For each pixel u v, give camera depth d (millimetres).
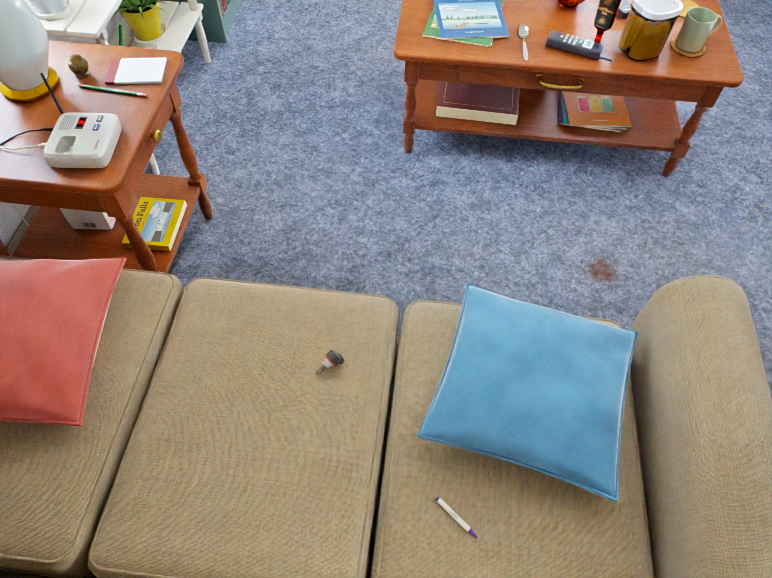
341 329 1249
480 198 2035
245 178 2076
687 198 2044
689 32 1747
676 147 1984
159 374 1195
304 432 1127
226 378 1184
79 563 1040
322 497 1062
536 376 1078
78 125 1323
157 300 1291
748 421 966
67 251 1692
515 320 1154
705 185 2079
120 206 1365
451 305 1298
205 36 2350
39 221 1752
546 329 1131
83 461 1092
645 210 2012
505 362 1090
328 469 1089
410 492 1068
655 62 1773
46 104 1416
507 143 2185
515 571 998
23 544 1015
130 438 1129
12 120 1384
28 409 1065
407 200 2027
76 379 1100
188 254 1891
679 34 1783
